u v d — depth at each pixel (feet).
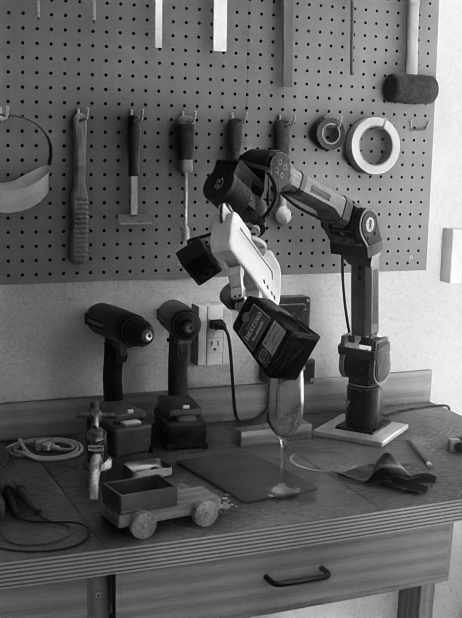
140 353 6.535
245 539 4.973
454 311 7.442
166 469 5.678
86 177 6.122
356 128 6.658
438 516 5.421
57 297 6.256
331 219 6.025
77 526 4.942
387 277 7.163
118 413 6.022
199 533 4.907
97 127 6.094
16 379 6.244
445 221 7.274
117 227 6.254
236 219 5.122
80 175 6.026
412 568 5.532
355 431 6.514
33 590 4.681
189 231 6.444
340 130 6.628
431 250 7.270
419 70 6.894
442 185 7.212
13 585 4.540
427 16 6.847
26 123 5.923
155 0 6.009
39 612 4.712
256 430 6.277
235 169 5.249
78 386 6.410
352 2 6.511
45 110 5.953
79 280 6.218
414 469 5.898
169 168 6.318
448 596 7.908
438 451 6.266
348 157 6.738
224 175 5.271
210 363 6.599
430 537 5.542
